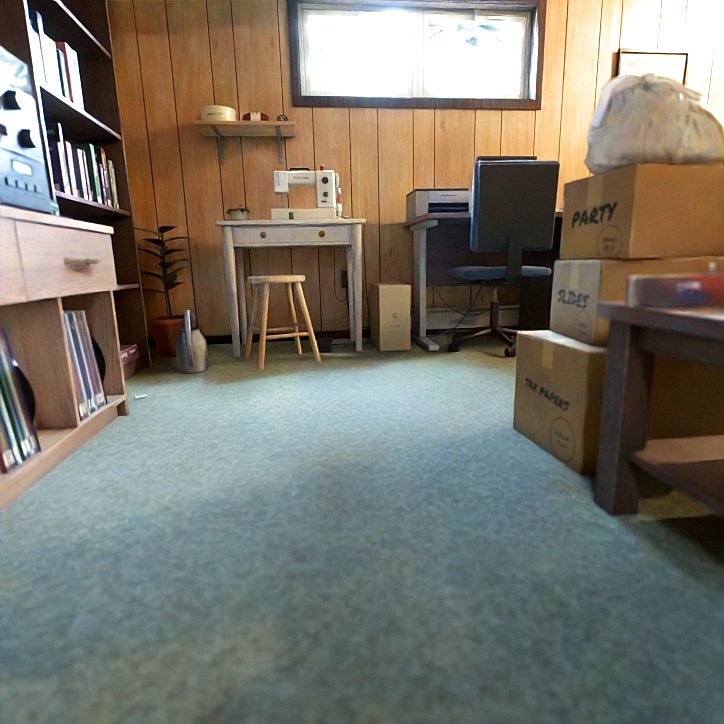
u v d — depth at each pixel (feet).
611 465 3.060
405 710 1.792
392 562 2.676
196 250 9.884
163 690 1.901
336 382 6.745
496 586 2.459
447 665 1.986
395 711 1.789
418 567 2.626
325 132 9.708
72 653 2.096
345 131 9.749
